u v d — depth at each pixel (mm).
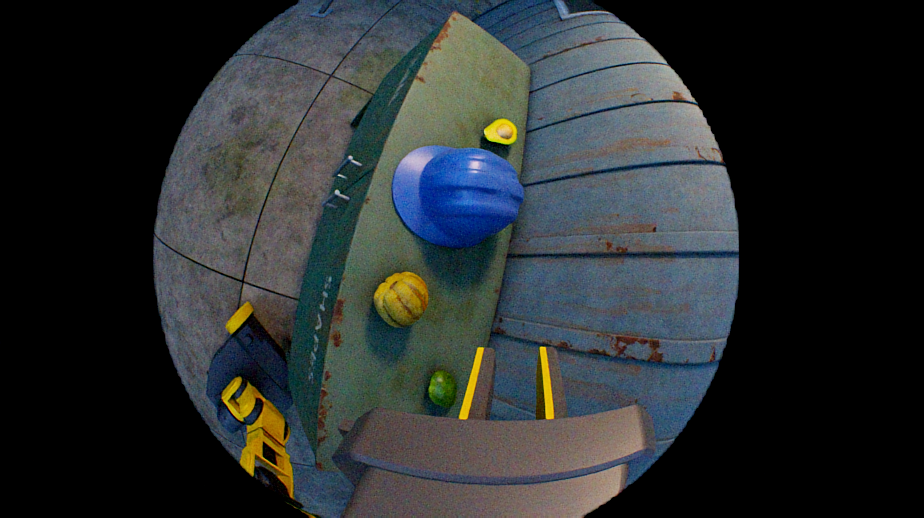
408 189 523
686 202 356
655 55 357
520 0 1145
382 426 73
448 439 68
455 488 51
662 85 384
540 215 671
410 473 57
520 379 571
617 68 524
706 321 268
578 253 550
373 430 72
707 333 256
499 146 703
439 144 585
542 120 737
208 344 918
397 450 64
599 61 584
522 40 964
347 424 86
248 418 548
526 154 768
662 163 410
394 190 515
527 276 652
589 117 603
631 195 475
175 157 675
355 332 473
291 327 1258
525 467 53
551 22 820
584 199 575
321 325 537
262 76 1034
